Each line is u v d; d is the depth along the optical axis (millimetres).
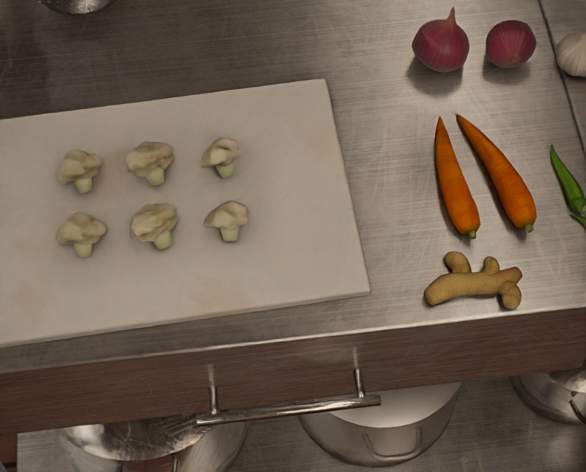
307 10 1427
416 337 1233
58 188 1278
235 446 1799
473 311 1217
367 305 1221
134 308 1203
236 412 1276
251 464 1843
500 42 1341
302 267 1227
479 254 1252
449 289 1208
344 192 1274
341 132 1334
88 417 1326
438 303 1222
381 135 1331
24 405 1277
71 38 1405
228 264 1229
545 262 1246
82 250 1218
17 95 1362
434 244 1258
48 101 1357
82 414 1317
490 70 1378
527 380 1832
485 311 1217
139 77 1375
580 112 1347
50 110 1351
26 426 1326
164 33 1409
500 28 1345
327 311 1218
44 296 1211
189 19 1420
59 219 1258
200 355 1206
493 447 1856
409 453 1685
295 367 1280
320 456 1849
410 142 1326
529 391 1847
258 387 1313
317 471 1836
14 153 1302
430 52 1337
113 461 1637
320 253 1236
